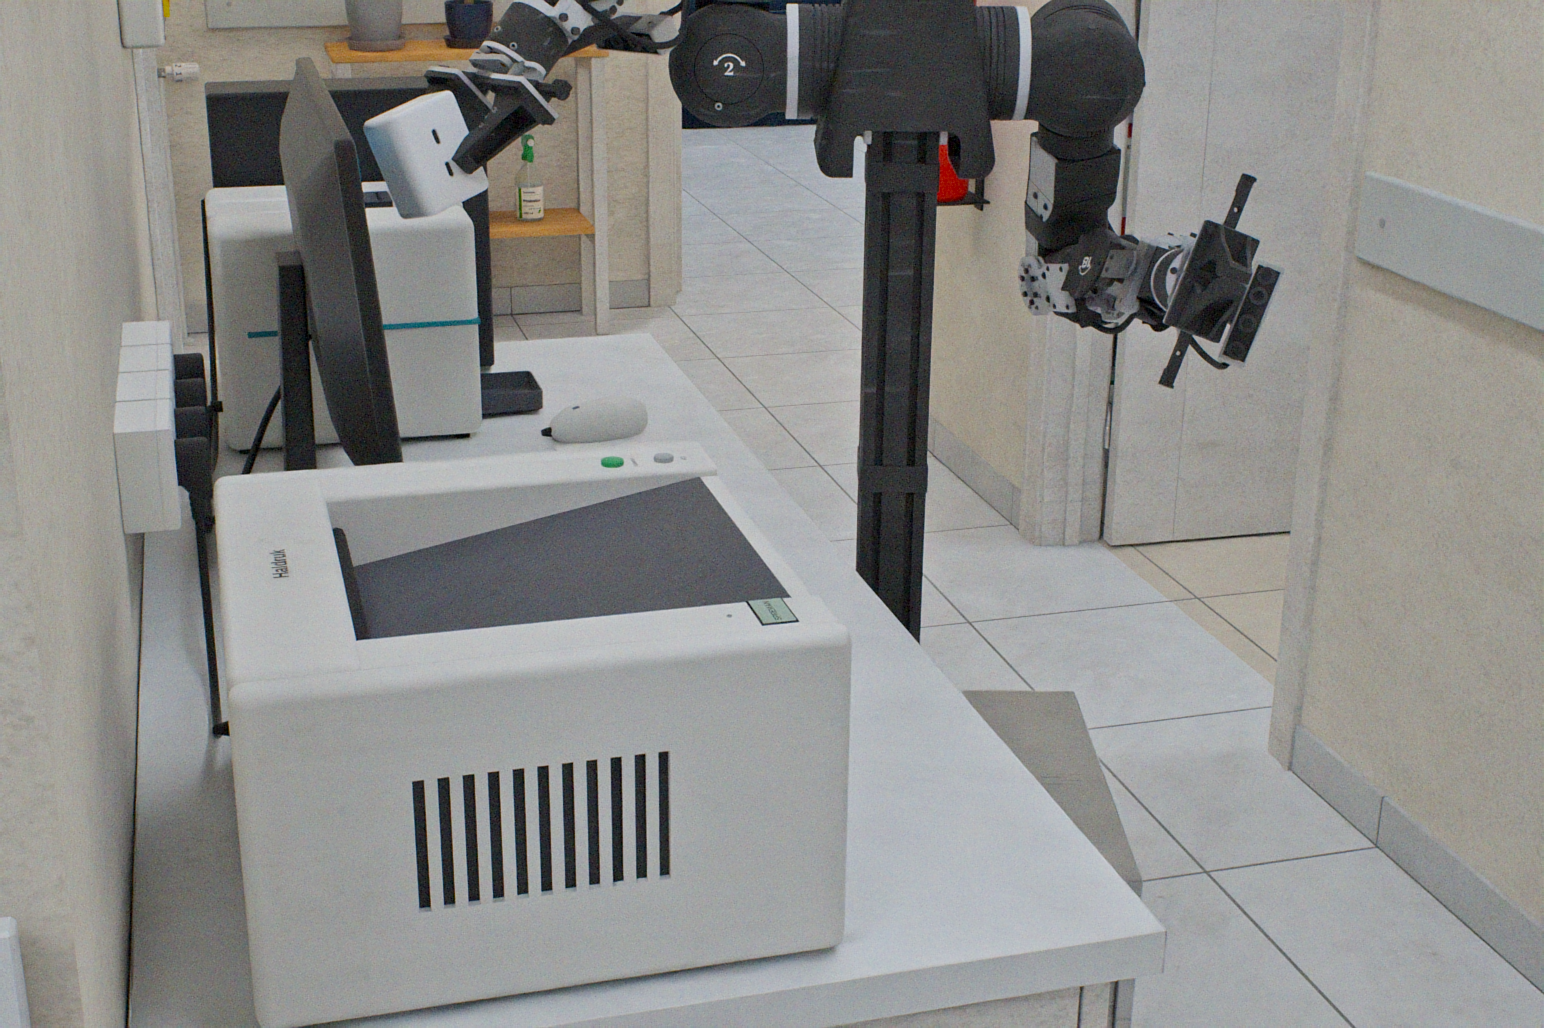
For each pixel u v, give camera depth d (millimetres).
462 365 2053
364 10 4978
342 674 1036
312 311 1636
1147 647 3459
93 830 1007
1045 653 3430
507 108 1546
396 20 5025
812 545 1807
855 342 5342
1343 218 2744
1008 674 3347
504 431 2116
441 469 1353
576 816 1088
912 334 1809
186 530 1826
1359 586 2813
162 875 1250
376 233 1985
